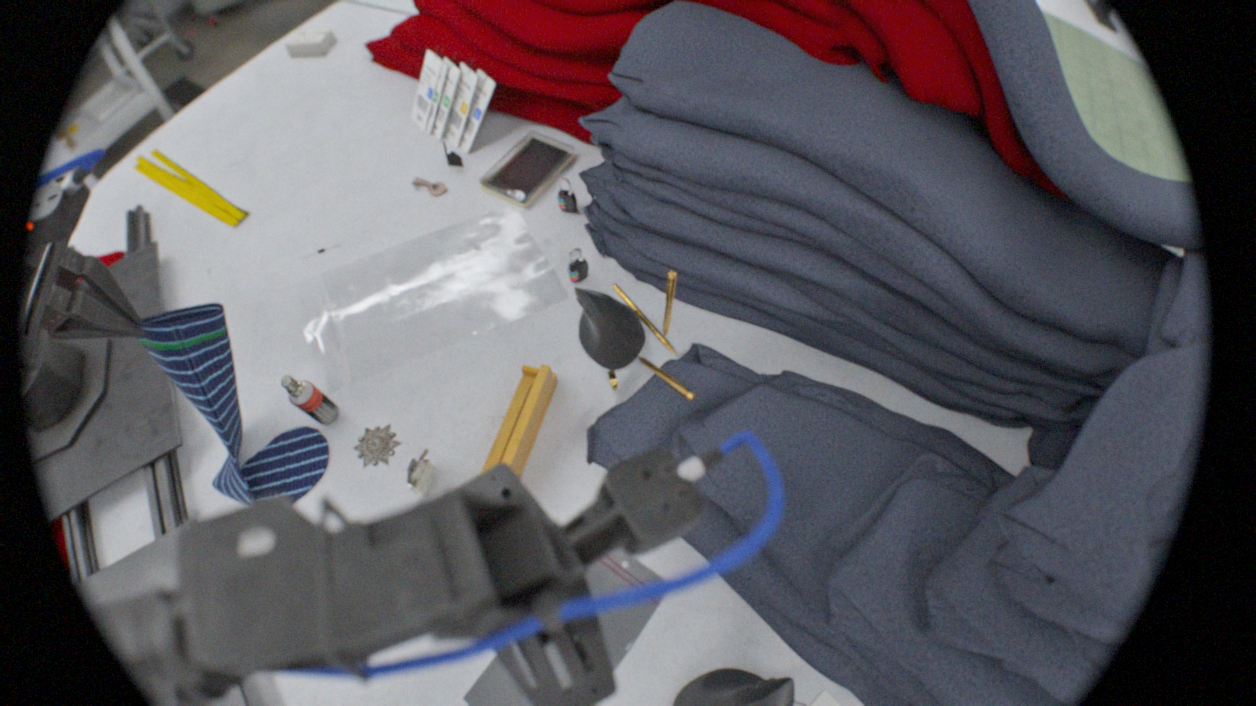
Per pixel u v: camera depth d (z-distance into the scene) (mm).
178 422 563
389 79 959
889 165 424
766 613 467
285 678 457
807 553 442
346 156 844
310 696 450
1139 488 254
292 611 166
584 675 259
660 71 537
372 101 923
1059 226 470
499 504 244
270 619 163
